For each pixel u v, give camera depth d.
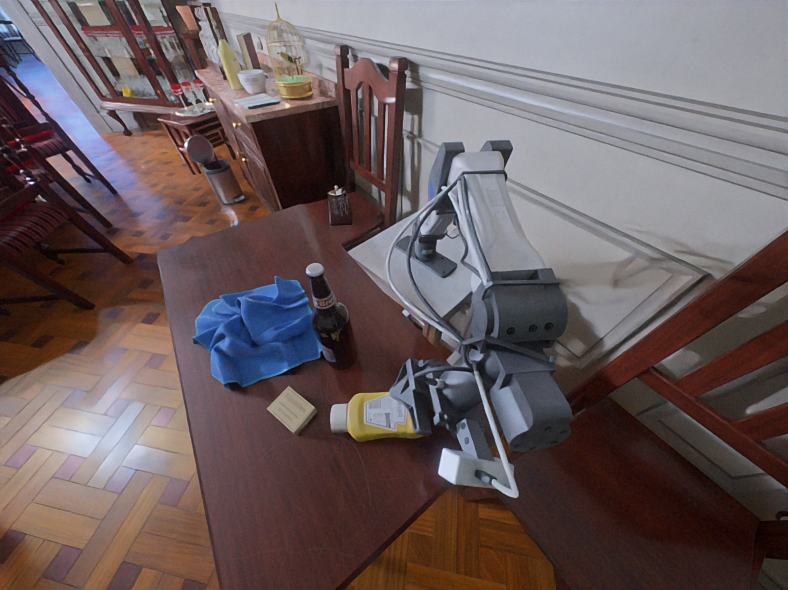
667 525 0.565
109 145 3.152
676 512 0.579
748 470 0.622
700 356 0.601
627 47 0.482
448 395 0.330
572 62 0.555
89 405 1.176
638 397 0.766
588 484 0.613
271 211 1.874
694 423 0.674
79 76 3.053
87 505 0.947
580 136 0.601
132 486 0.983
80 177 2.616
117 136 3.344
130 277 1.699
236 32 2.223
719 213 0.481
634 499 0.594
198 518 0.923
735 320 0.527
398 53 0.885
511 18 0.607
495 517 0.921
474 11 0.664
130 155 2.955
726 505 0.585
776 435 0.482
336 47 1.065
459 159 0.333
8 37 7.089
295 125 1.256
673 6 0.422
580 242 0.706
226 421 0.437
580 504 0.589
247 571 0.324
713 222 0.492
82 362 1.313
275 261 0.693
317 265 0.331
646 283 0.624
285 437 0.421
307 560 0.330
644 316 0.645
